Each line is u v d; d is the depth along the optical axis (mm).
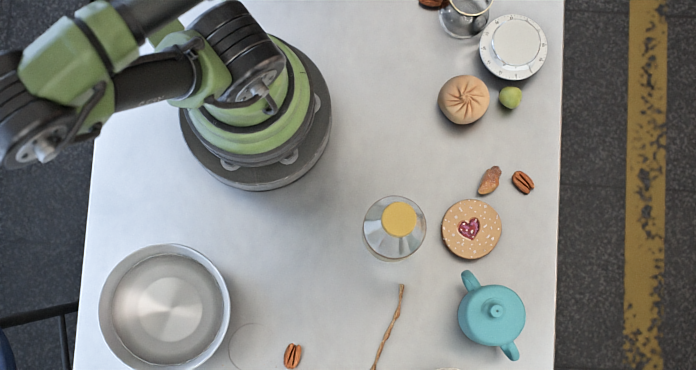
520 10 1176
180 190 1150
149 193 1150
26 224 2134
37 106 642
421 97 1162
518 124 1156
